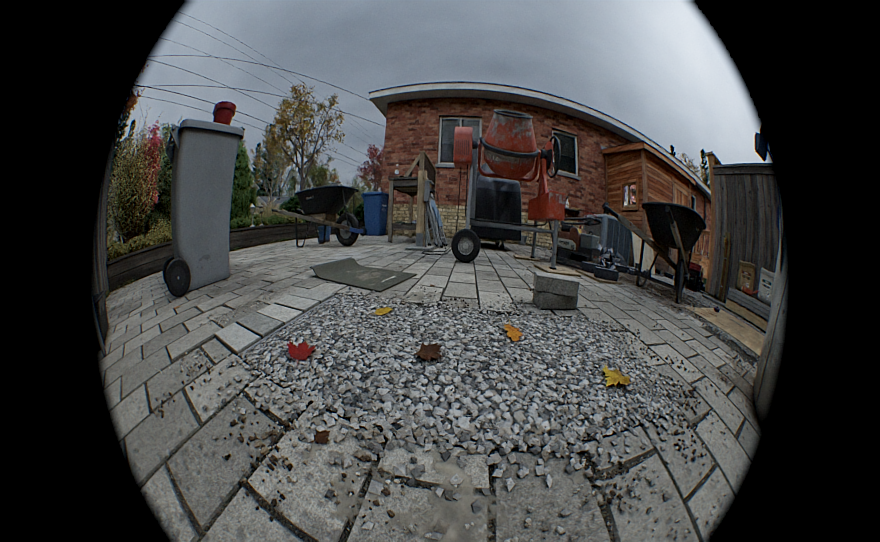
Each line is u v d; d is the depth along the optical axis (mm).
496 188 2687
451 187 4755
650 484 98
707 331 398
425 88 3932
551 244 4641
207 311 468
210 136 510
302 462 179
